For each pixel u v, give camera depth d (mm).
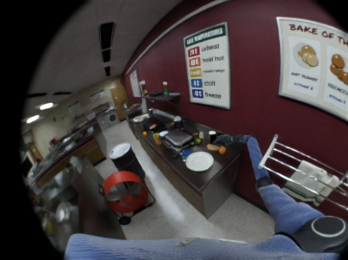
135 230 1078
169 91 1658
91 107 3947
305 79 416
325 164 443
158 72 1647
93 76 2408
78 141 1738
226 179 1088
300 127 590
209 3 463
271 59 527
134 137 3453
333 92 288
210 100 1130
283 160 801
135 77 2728
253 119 882
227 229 1125
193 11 621
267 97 701
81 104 3392
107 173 2041
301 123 574
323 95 359
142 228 1127
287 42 365
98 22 346
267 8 273
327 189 373
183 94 1433
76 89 2461
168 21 884
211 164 935
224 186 1139
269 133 820
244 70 723
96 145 2159
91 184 1006
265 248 92
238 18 468
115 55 1734
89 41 577
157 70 1641
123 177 1112
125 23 690
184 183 1070
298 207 182
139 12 577
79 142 1714
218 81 942
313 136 524
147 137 1478
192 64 1047
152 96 1712
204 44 809
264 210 1225
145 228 1134
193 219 1296
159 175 2028
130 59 2562
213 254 79
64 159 1372
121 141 3316
